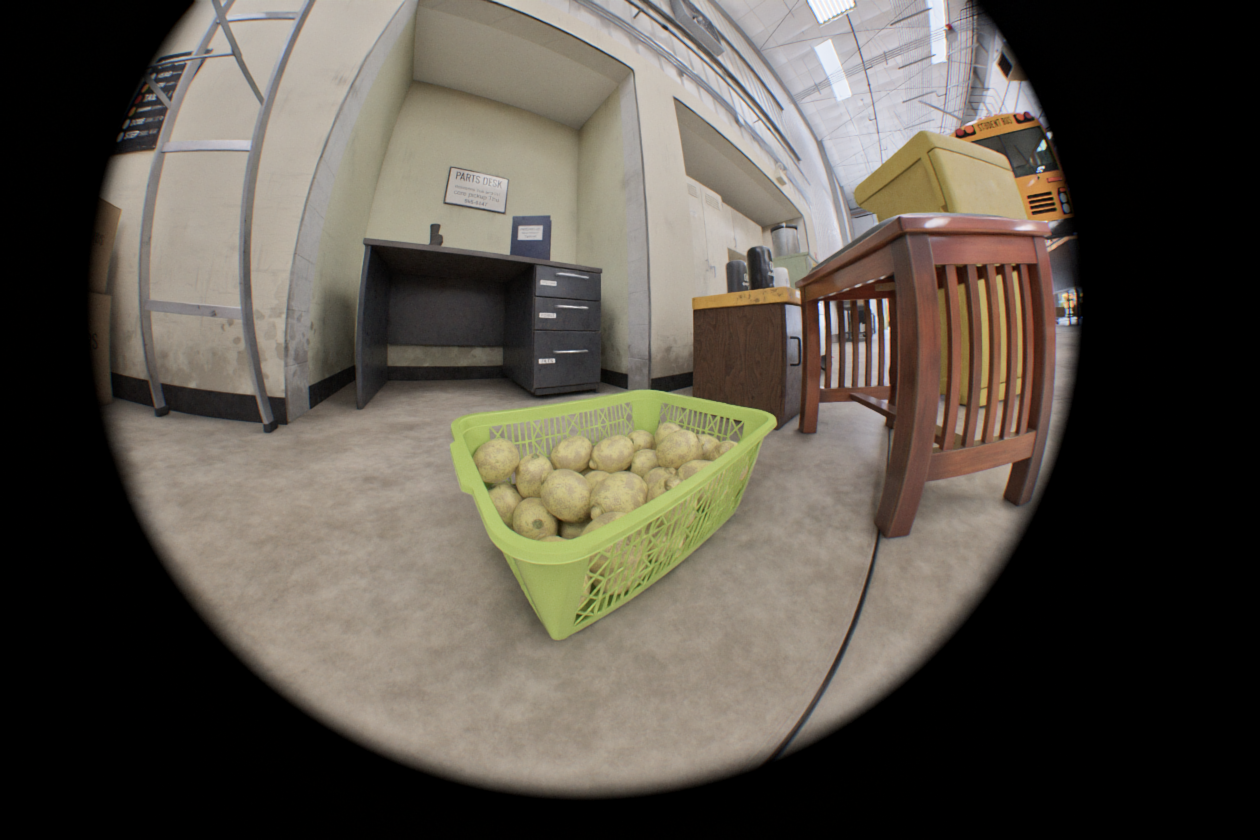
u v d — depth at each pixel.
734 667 0.115
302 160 0.634
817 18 1.987
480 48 1.428
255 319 0.542
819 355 0.705
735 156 2.645
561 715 0.085
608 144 1.933
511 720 0.075
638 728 0.069
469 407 1.104
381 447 0.605
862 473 0.395
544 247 1.457
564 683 0.121
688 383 1.590
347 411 0.817
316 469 0.410
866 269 0.382
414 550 0.284
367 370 0.981
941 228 0.211
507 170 2.007
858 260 0.410
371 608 0.161
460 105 1.809
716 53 2.741
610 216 1.860
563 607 0.166
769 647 0.126
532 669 0.135
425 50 1.349
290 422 0.588
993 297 0.162
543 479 0.351
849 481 0.386
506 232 1.972
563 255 2.221
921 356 0.230
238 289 0.509
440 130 1.722
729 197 3.629
